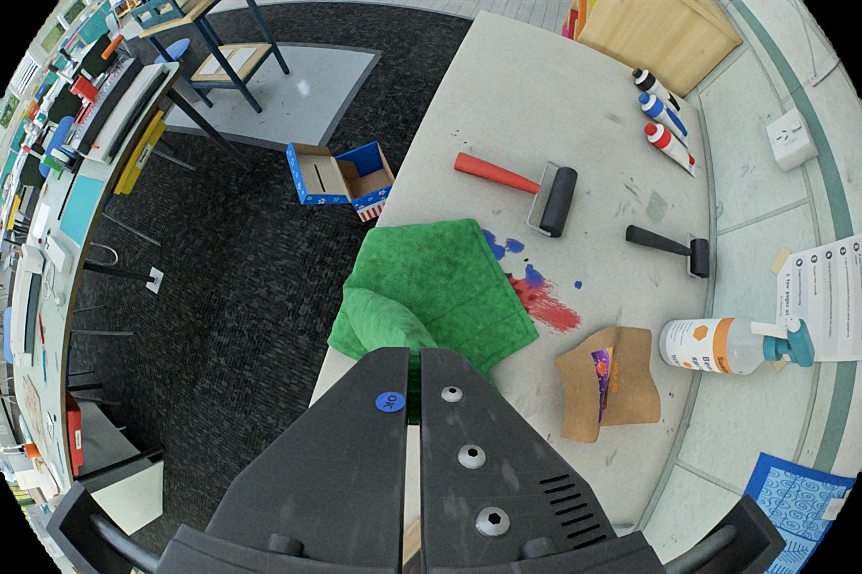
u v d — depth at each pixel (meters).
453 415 0.064
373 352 0.091
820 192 0.136
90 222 0.468
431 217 0.357
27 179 0.606
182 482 0.964
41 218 0.473
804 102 0.127
